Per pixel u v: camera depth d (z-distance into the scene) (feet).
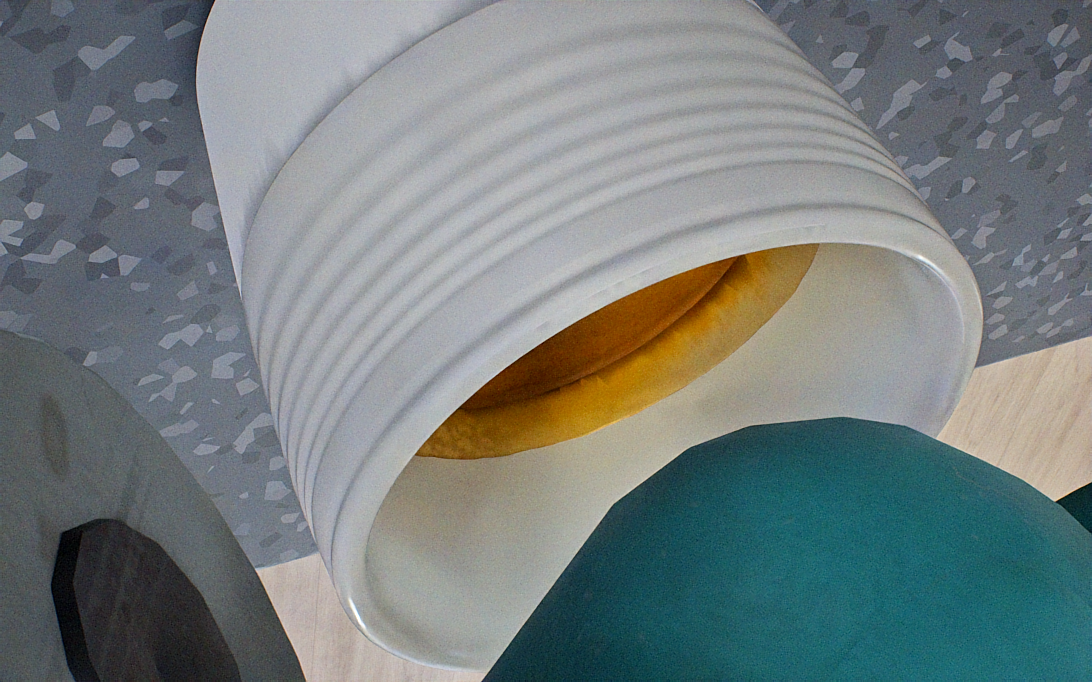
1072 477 8.889
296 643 7.310
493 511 0.698
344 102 0.594
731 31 0.599
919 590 0.220
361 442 0.557
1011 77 0.896
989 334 1.067
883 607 0.218
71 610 0.175
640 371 0.728
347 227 0.575
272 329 0.606
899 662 0.214
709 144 0.553
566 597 0.242
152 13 0.672
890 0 0.821
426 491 0.685
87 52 0.674
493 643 0.666
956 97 0.891
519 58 0.576
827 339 0.687
